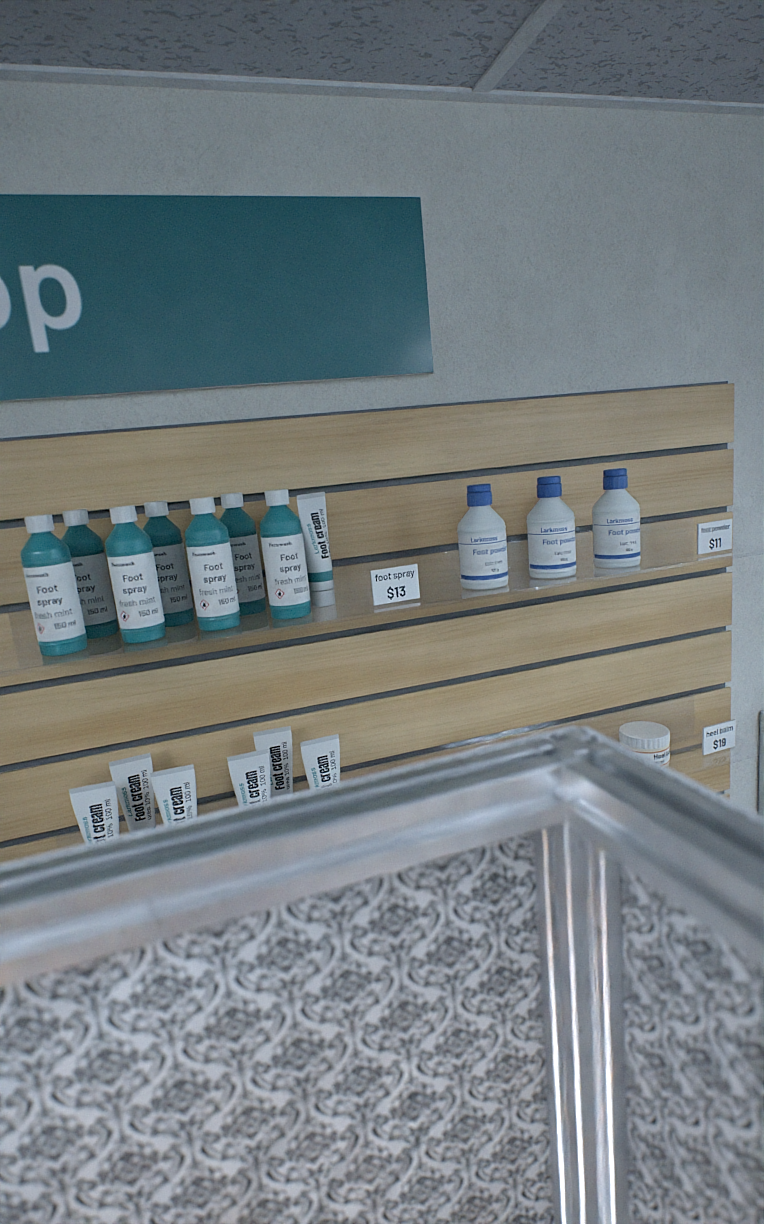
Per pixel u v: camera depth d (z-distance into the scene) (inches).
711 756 47.06
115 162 31.62
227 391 34.73
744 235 41.73
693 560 43.81
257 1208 17.30
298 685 37.66
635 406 40.70
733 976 14.18
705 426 42.34
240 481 34.91
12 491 32.02
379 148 34.82
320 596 33.83
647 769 15.39
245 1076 16.56
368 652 38.51
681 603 44.12
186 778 32.43
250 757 33.17
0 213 30.22
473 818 15.97
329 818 14.66
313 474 35.91
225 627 30.89
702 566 44.10
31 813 34.76
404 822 15.01
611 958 17.66
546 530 34.70
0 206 30.18
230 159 32.96
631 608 43.08
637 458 41.98
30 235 30.68
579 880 16.88
